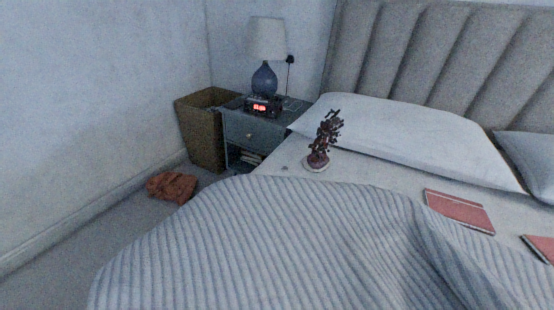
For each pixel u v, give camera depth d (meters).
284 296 0.356
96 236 1.137
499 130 0.961
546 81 0.831
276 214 0.491
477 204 0.640
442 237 0.424
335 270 0.397
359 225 0.476
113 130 1.174
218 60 1.581
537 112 0.872
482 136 0.736
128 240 1.131
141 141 1.342
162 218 1.254
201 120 1.347
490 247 0.449
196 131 1.430
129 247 0.429
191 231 0.439
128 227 1.192
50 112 0.924
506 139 0.845
